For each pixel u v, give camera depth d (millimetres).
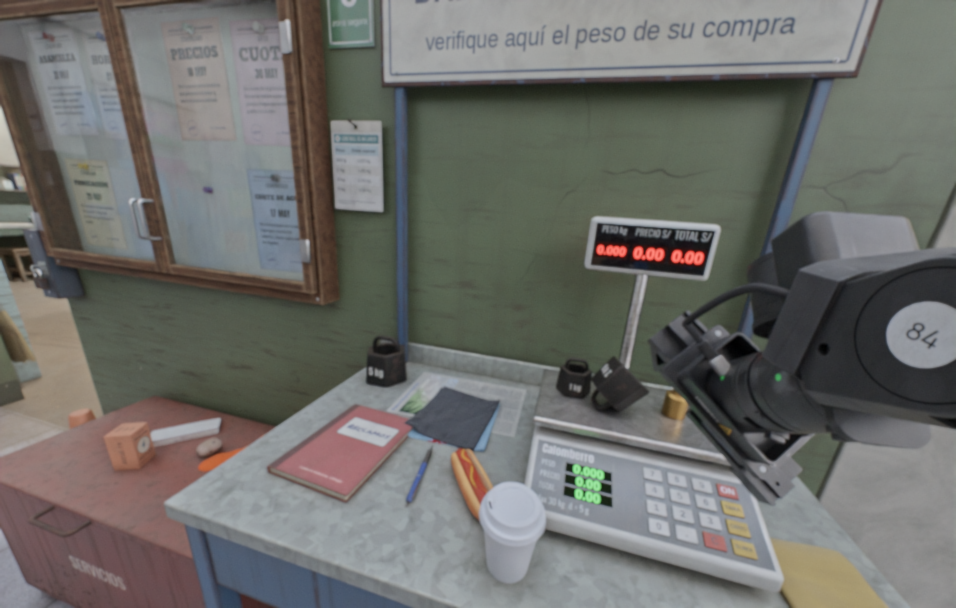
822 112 599
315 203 874
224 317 1166
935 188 617
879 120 611
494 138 787
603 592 407
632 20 628
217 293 1144
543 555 447
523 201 808
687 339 304
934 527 796
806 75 587
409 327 985
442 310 942
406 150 822
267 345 1150
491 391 860
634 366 846
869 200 645
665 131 698
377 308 996
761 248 710
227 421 1221
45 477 930
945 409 108
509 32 683
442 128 811
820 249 179
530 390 881
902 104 598
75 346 2789
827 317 153
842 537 508
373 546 442
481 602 387
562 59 672
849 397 139
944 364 109
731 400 237
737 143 673
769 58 593
